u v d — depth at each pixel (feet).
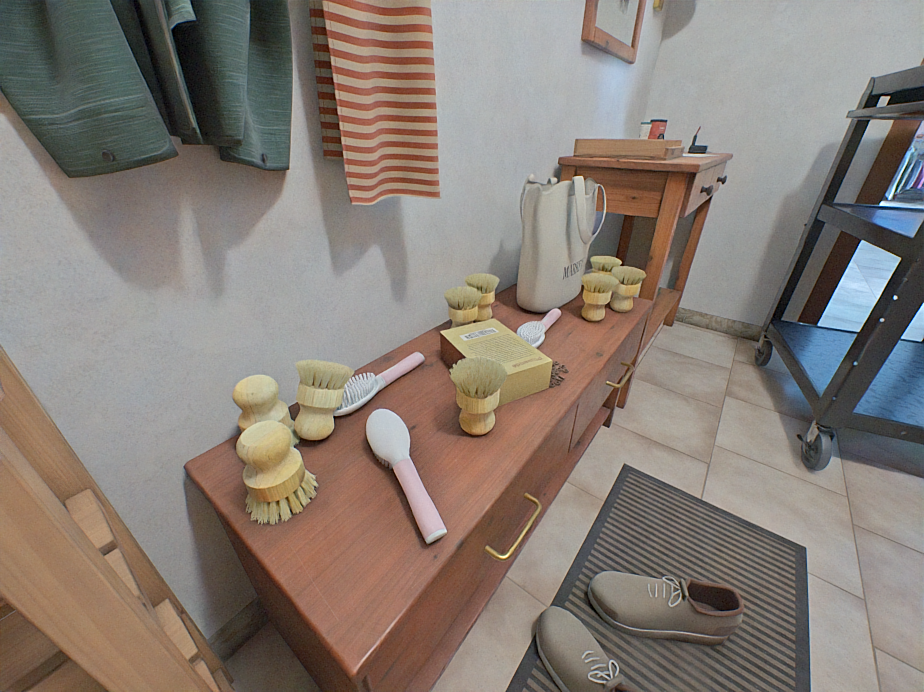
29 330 1.218
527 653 2.308
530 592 2.633
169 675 0.831
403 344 2.658
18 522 0.549
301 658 2.107
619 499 3.295
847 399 3.316
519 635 2.403
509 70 2.786
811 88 4.535
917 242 2.751
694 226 5.558
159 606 1.657
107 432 1.473
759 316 5.769
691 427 4.142
